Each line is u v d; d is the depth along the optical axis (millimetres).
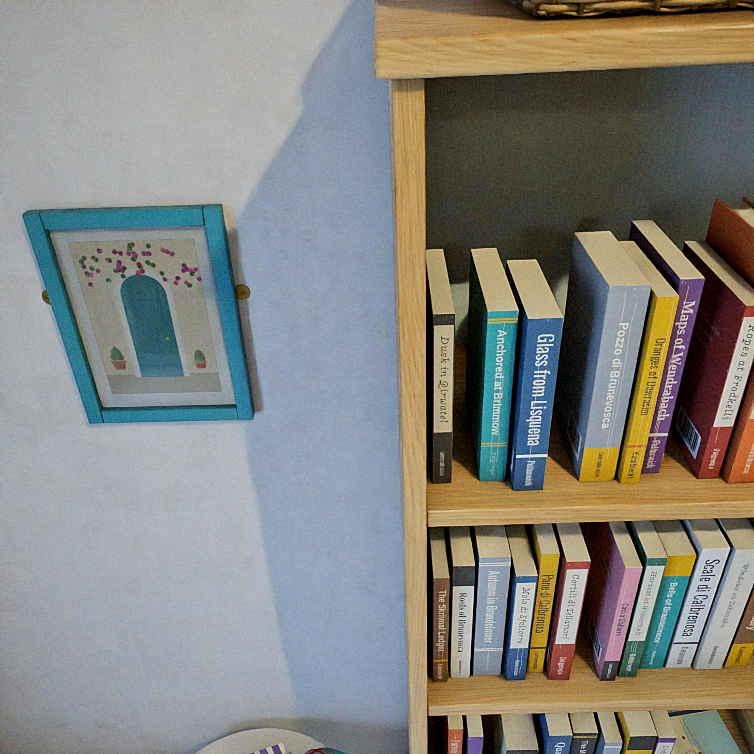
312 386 905
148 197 767
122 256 797
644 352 556
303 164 746
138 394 903
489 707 775
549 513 611
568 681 791
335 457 971
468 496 624
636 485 626
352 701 1295
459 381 779
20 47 684
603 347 555
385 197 766
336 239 793
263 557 1082
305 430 945
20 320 852
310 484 998
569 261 785
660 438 615
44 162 746
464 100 691
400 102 418
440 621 738
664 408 597
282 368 890
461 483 638
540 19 432
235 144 735
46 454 969
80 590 1126
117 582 1115
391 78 401
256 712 1316
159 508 1025
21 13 667
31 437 953
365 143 734
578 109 695
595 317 563
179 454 969
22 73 697
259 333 861
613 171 729
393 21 457
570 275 635
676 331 556
